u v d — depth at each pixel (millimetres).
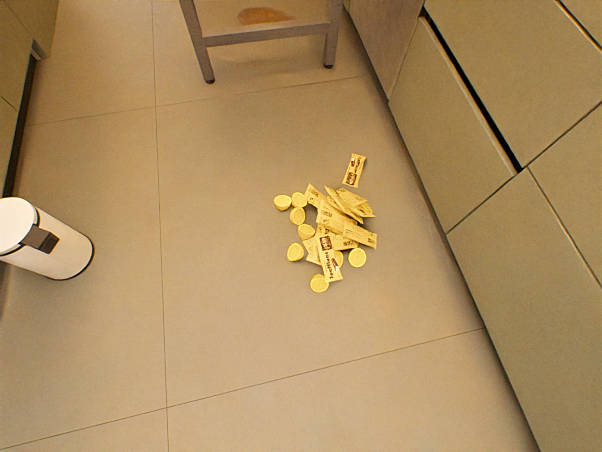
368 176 1239
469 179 857
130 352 957
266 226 1140
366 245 1117
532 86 618
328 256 1018
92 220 1136
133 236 1114
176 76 1445
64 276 1022
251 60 1499
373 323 1006
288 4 1684
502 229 771
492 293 854
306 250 1105
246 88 1422
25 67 1292
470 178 853
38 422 877
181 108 1365
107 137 1292
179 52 1512
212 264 1077
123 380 925
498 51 682
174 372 936
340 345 977
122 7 1645
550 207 631
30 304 1010
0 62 1161
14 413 885
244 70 1470
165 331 984
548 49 573
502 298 818
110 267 1065
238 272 1067
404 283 1063
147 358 951
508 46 655
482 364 962
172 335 979
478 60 744
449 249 1117
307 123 1345
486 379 945
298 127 1334
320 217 1049
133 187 1197
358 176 1219
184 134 1307
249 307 1020
